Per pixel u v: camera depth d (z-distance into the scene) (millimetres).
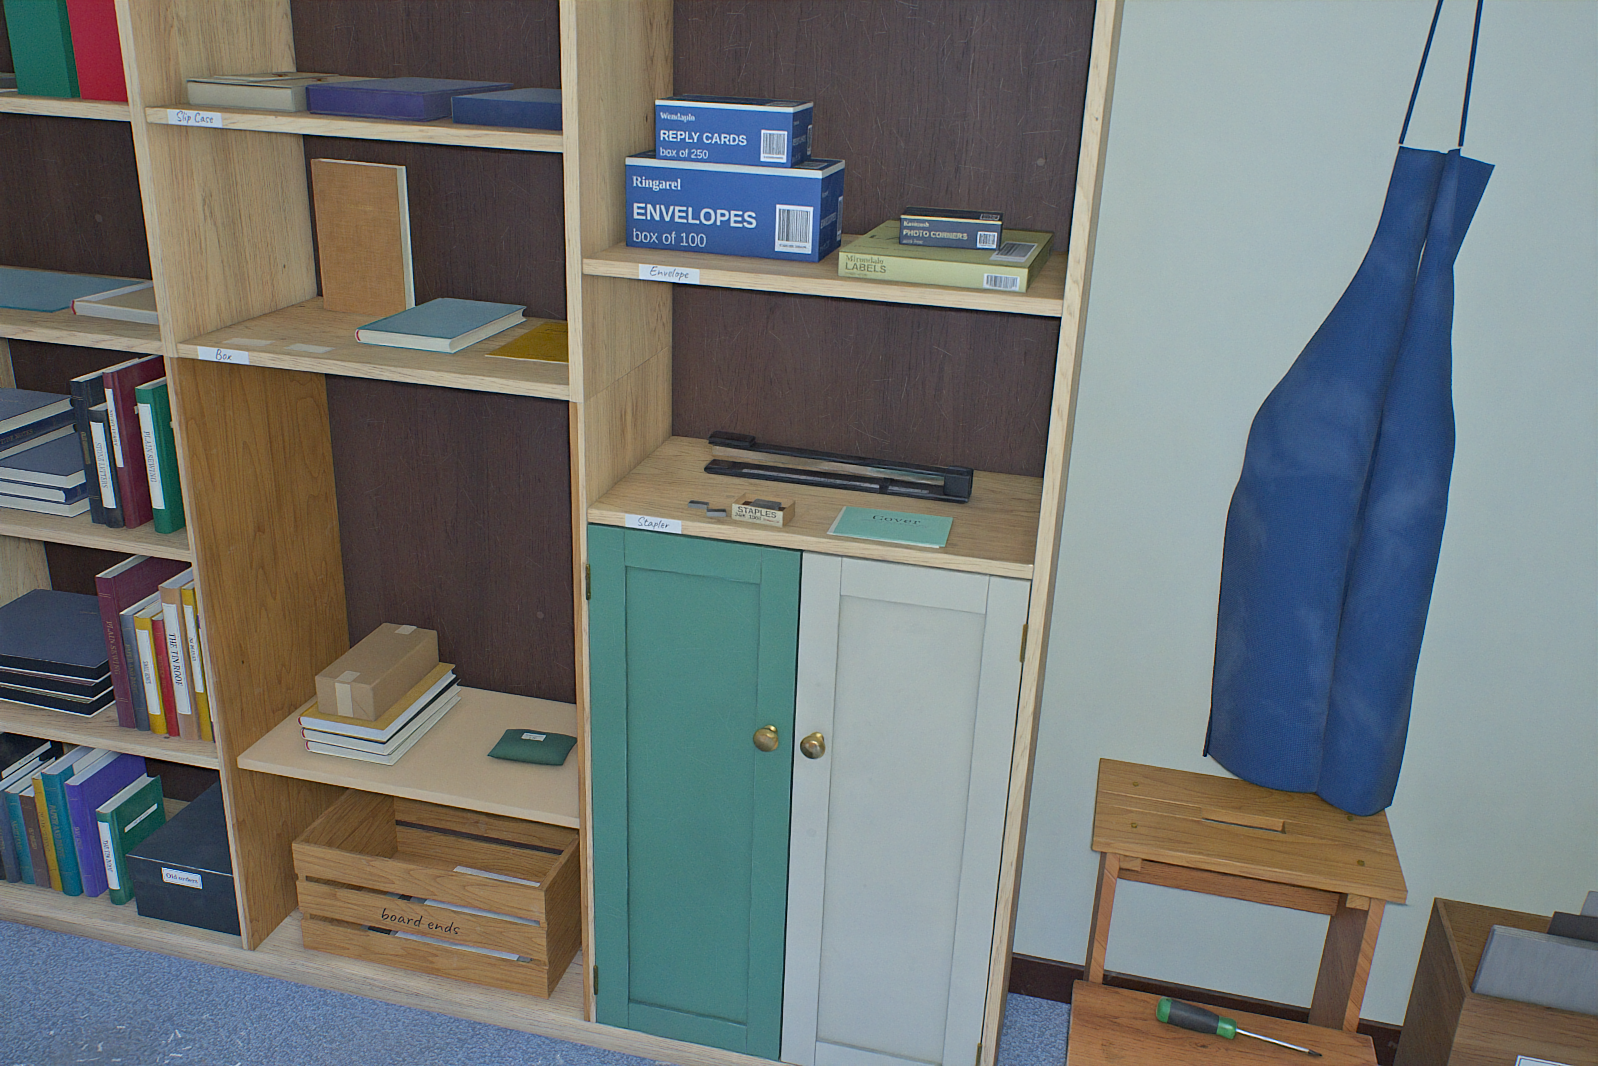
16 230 2200
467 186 1988
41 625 2238
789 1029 1957
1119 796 1937
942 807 1777
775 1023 1960
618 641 1799
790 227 1655
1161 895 2134
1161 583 1957
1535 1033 1776
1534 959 1740
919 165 1823
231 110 1701
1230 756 1886
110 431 1940
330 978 2185
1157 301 1822
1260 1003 2146
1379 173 1704
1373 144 1694
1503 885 1993
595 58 1594
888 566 1668
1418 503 1699
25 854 2279
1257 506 1794
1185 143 1746
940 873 1813
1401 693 1750
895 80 1793
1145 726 2041
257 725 2096
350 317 1985
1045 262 1710
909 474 1831
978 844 1774
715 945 1947
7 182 2173
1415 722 1939
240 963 2222
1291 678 1794
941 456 1958
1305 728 1802
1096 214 1659
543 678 2258
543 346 1865
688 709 1819
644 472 1884
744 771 1832
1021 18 1730
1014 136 1781
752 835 1865
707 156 1644
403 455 2173
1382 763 1770
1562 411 1749
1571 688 1869
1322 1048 1822
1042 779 2114
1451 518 1829
